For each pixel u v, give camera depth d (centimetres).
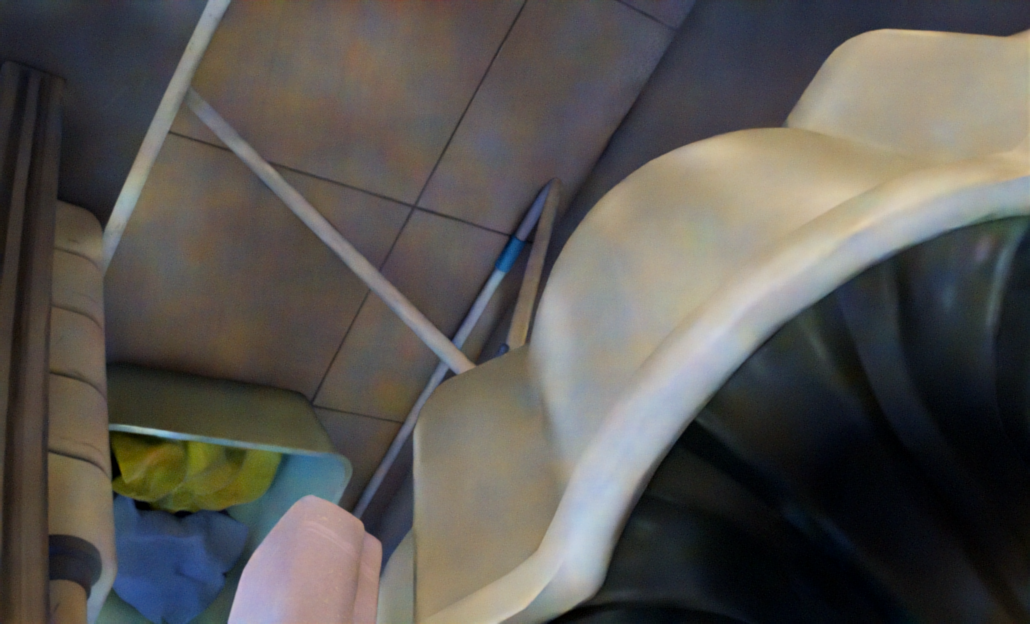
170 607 145.1
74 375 70.0
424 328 84.7
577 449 11.4
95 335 75.0
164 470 130.3
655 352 9.6
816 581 18.9
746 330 9.1
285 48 108.1
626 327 11.5
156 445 127.3
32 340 53.3
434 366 143.5
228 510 147.2
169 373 127.8
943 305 20.5
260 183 117.2
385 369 140.9
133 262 117.8
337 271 128.4
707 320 9.2
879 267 19.7
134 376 123.8
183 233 117.8
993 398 20.2
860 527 18.6
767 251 9.4
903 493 18.4
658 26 121.5
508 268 134.2
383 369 140.8
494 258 135.2
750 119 108.8
